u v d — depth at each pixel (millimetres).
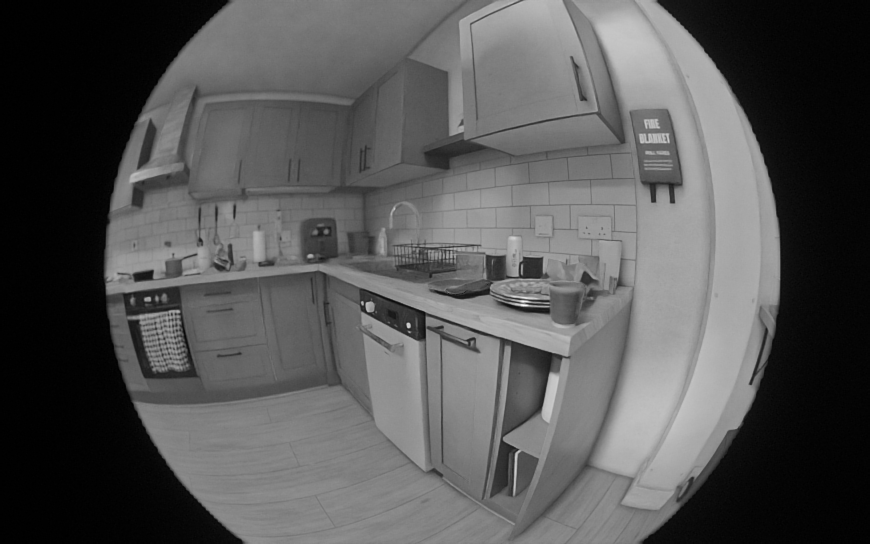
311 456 1076
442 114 1521
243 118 1391
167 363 902
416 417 959
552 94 719
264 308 1485
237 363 1355
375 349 1154
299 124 1696
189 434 803
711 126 401
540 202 1160
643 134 719
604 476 847
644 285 834
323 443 1206
